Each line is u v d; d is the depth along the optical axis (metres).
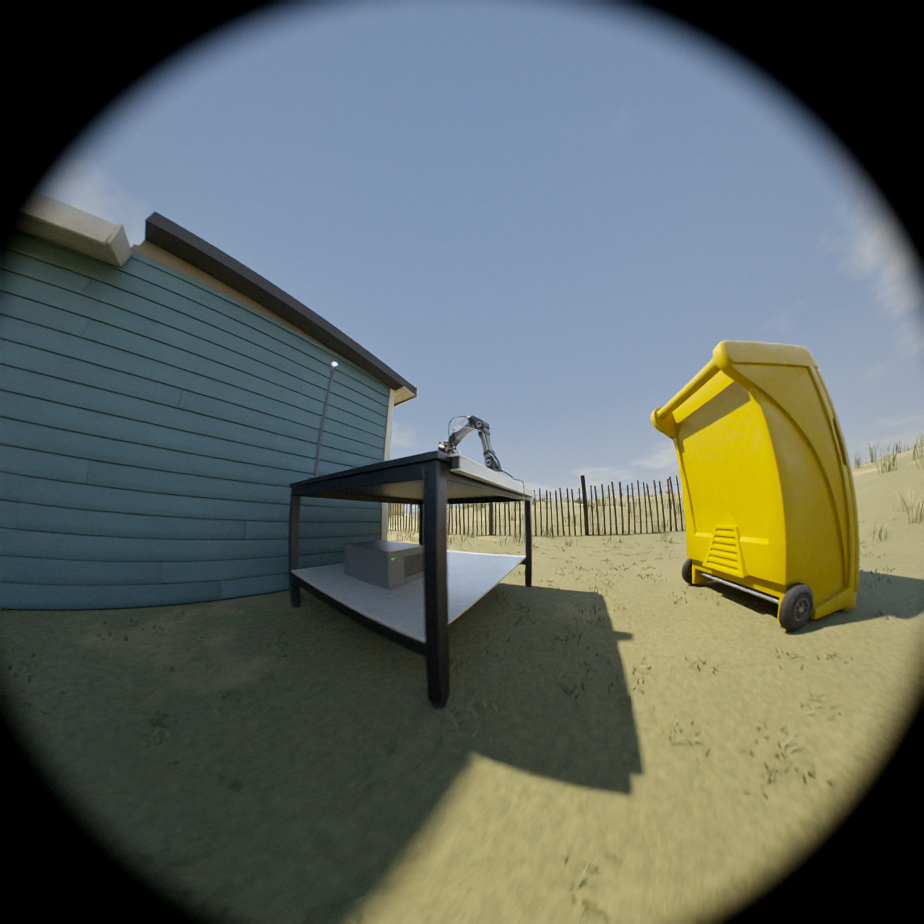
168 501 0.663
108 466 0.391
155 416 0.595
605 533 3.402
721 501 0.750
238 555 0.969
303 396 1.423
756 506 0.521
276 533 1.202
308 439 1.459
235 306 0.893
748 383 0.472
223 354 0.892
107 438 0.381
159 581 0.559
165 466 0.654
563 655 0.651
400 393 2.360
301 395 1.409
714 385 0.700
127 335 0.378
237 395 1.004
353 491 1.292
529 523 1.557
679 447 1.100
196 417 0.798
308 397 1.461
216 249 0.591
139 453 0.532
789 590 0.305
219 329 0.840
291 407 1.343
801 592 0.262
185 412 0.741
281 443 1.278
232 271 0.736
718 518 0.771
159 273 0.411
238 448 1.025
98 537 0.325
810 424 0.307
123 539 0.436
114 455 0.416
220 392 0.909
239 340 0.967
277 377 1.234
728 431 0.664
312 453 1.485
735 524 0.646
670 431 1.134
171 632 0.418
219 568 0.860
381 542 1.187
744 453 0.579
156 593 0.532
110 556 0.364
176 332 0.616
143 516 0.541
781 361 0.364
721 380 0.644
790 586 0.316
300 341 1.366
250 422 1.087
